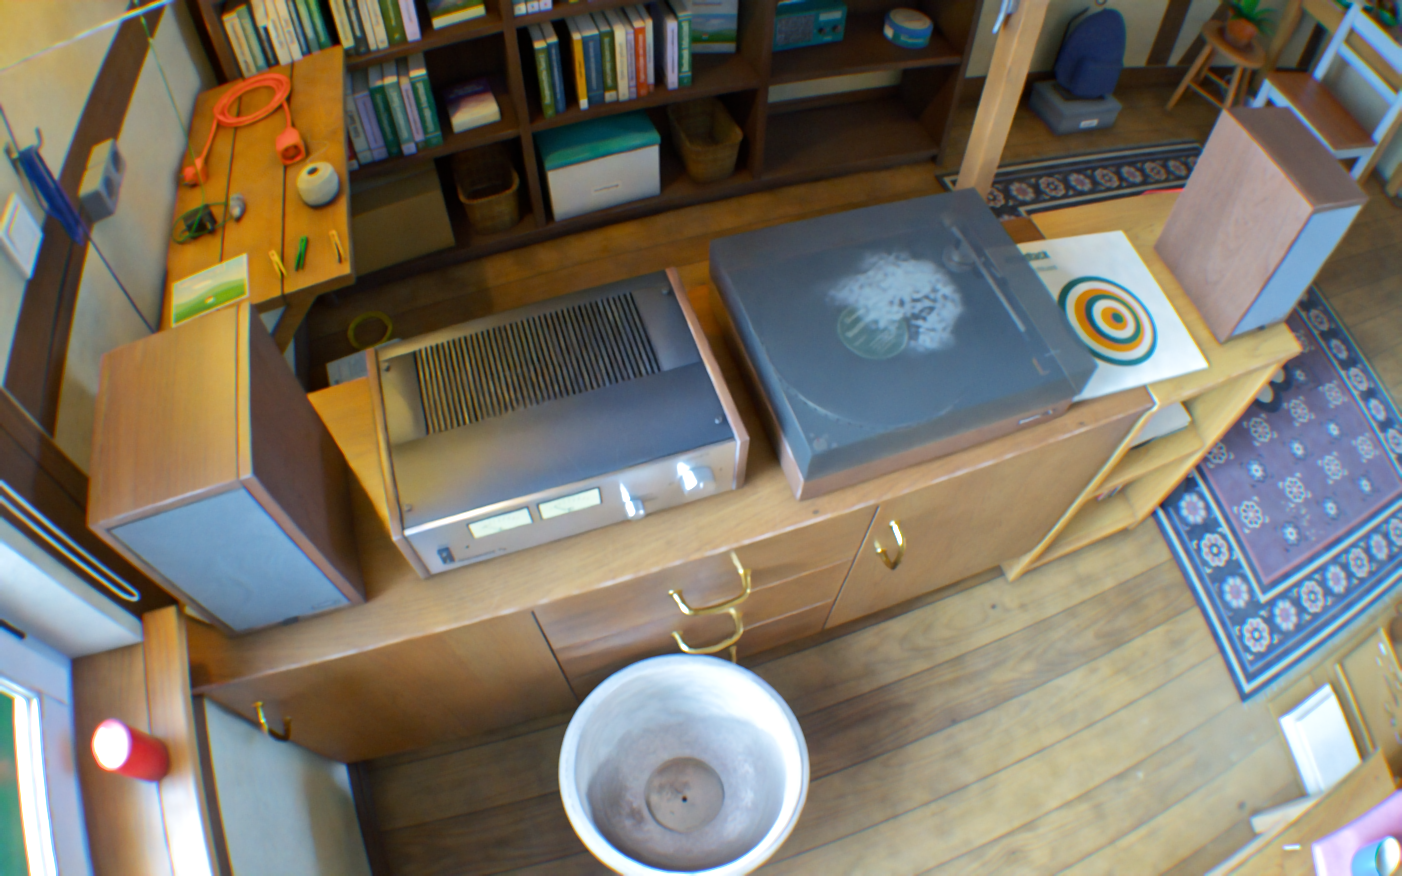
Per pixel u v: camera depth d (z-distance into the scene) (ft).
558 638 3.835
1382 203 8.925
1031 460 3.934
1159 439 5.160
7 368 2.287
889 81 8.572
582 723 4.133
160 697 2.777
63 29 2.856
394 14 5.363
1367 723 5.209
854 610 5.101
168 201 4.261
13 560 2.154
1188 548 6.182
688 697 4.839
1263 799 5.028
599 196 7.603
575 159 7.110
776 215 8.063
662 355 3.468
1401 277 8.113
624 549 3.498
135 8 3.809
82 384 2.894
